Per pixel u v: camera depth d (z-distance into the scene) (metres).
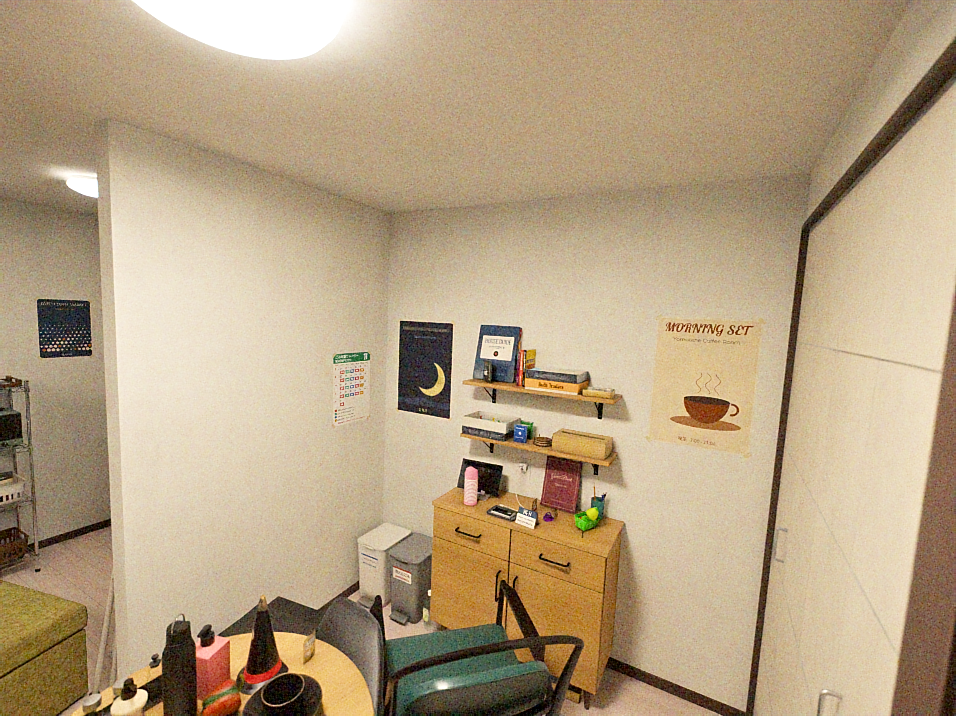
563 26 0.920
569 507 2.220
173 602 1.808
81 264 3.150
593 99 1.218
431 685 1.182
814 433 1.305
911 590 0.561
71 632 1.879
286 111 1.377
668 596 2.088
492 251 2.419
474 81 1.152
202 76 1.187
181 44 1.044
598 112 1.293
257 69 1.140
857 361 0.972
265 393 2.095
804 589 1.241
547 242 2.262
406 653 1.645
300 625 1.829
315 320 2.317
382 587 2.598
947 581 0.483
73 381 3.168
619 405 2.140
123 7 0.921
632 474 2.132
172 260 1.694
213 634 1.197
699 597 2.022
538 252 2.290
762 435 1.859
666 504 2.065
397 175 1.975
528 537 2.032
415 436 2.767
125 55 1.102
